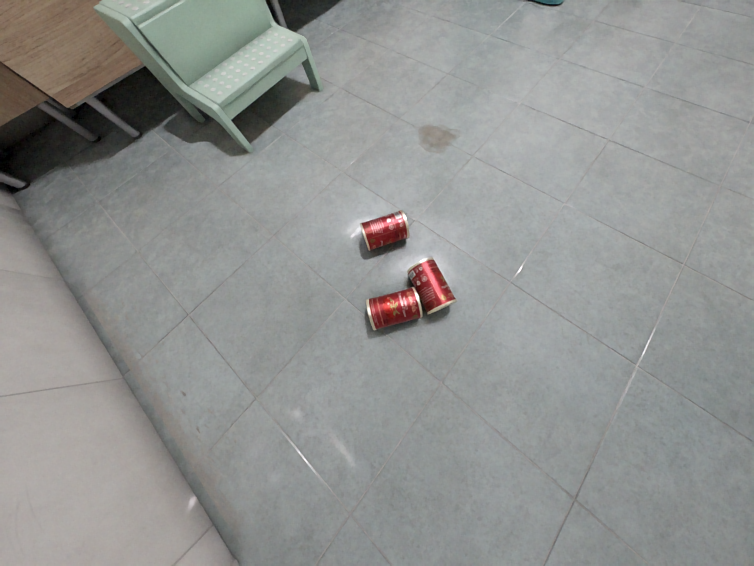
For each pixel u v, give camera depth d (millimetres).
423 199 535
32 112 709
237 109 553
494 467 351
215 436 393
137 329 472
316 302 465
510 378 392
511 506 334
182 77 524
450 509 337
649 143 546
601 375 384
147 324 474
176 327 467
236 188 588
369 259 490
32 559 225
